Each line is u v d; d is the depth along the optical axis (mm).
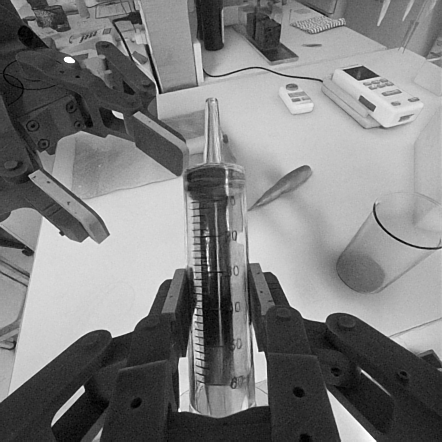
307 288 340
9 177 102
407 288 333
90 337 76
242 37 929
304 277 350
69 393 63
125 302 343
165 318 84
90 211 101
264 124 584
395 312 315
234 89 696
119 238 409
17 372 299
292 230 399
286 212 422
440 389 55
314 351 75
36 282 370
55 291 359
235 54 846
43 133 131
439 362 874
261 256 374
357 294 332
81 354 72
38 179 104
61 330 325
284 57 800
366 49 807
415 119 561
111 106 135
